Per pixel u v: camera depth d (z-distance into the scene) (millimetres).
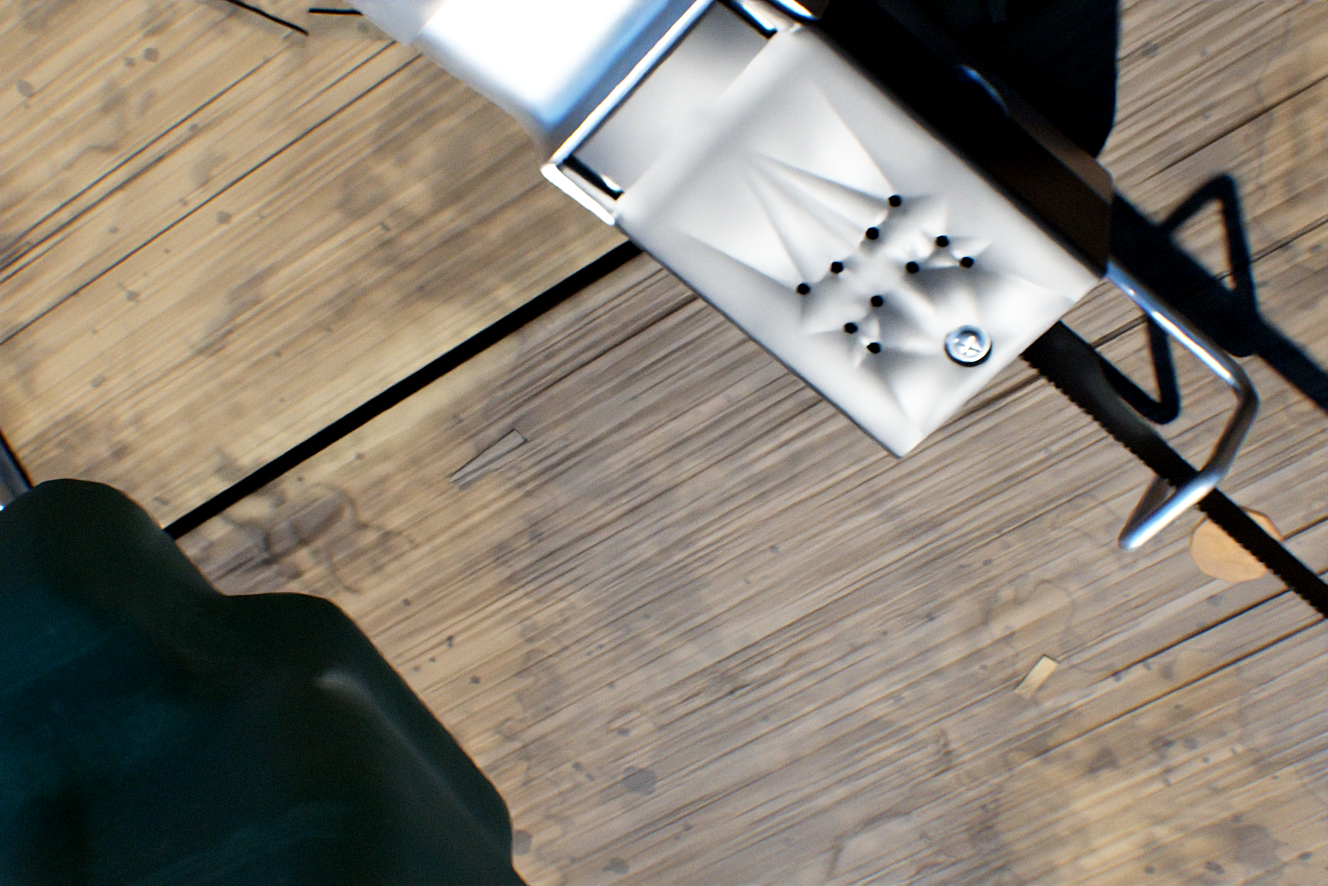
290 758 101
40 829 105
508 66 310
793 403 370
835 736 399
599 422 377
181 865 99
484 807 118
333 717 104
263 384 384
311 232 369
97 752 109
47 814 106
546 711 405
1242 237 347
